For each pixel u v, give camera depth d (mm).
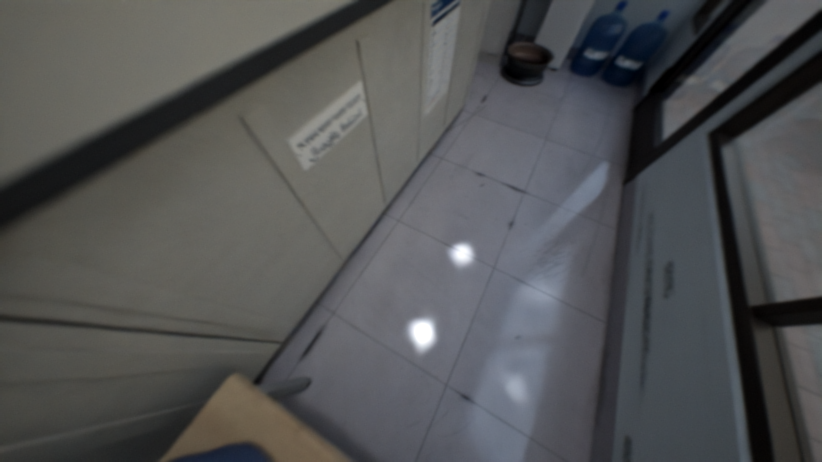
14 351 300
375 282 1130
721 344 634
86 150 270
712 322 678
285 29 403
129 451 519
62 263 303
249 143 454
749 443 521
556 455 839
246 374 785
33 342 315
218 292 542
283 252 680
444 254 1216
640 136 1595
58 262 300
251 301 652
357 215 989
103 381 411
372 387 921
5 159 230
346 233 973
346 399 899
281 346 981
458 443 846
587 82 2104
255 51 380
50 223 284
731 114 980
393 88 808
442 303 1091
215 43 330
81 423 410
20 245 272
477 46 1382
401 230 1279
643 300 940
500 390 930
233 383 544
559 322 1066
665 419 675
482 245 1249
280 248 661
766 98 878
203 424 506
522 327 1050
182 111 330
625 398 818
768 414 515
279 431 504
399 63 775
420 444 841
